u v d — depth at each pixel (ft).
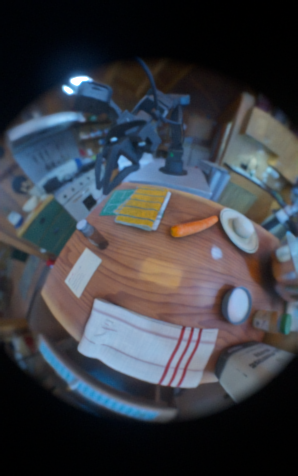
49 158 1.655
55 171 2.208
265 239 0.741
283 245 0.324
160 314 0.485
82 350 0.237
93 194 3.461
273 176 2.152
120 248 0.734
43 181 1.903
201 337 0.355
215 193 3.926
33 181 1.525
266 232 0.805
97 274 0.620
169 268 0.646
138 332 0.398
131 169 0.351
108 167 0.287
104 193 0.402
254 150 1.949
